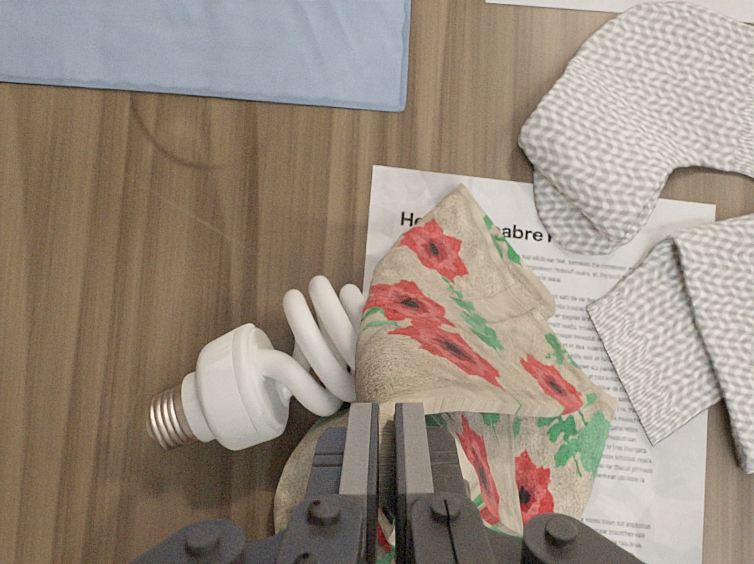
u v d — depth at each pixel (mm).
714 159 340
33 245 331
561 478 305
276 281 333
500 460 240
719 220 341
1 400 325
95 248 332
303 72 341
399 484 104
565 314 334
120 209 334
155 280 331
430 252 303
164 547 85
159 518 322
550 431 303
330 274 334
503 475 239
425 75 344
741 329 327
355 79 342
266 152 338
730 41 345
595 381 332
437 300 269
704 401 329
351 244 335
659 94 342
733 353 325
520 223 338
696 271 326
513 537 98
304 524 91
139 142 337
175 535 88
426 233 311
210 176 336
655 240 339
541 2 348
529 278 328
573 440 308
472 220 326
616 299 332
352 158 339
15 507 321
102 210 334
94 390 326
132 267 332
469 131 342
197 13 342
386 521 140
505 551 95
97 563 320
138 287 331
